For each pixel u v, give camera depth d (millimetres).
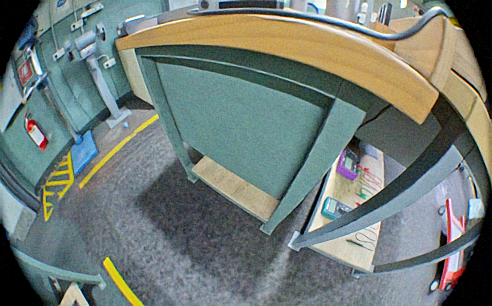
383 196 203
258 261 648
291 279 574
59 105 774
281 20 98
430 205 656
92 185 858
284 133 304
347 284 498
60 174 870
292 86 224
